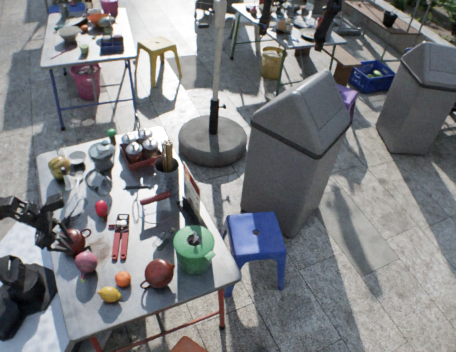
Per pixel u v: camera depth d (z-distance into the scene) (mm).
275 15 2940
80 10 2733
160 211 1360
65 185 1370
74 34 2126
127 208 1347
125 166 1492
